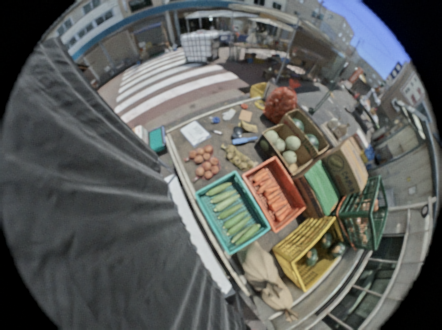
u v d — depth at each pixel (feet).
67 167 0.393
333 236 1.830
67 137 0.374
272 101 3.161
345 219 1.497
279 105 2.937
